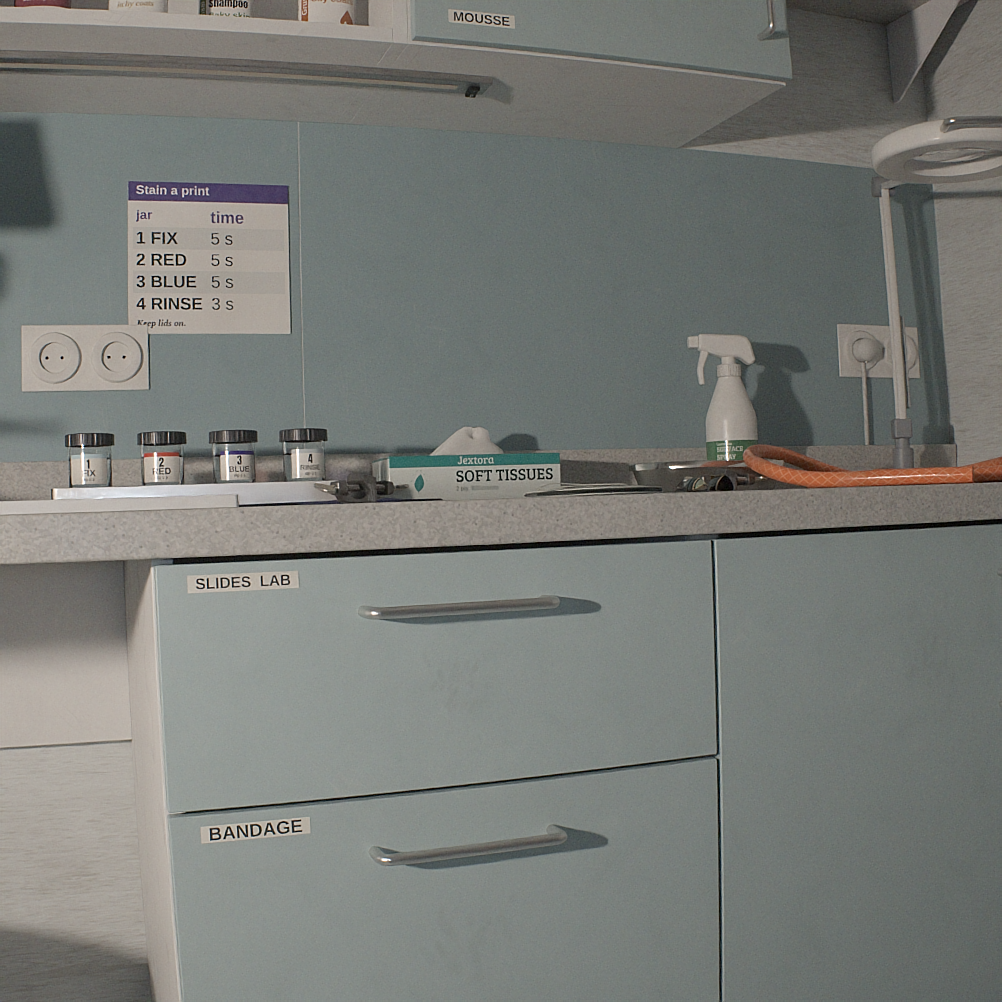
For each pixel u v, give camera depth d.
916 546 1.187
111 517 0.913
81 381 1.485
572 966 1.054
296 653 0.979
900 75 1.893
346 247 1.607
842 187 1.876
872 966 1.164
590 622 1.066
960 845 1.203
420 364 1.638
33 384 1.465
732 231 1.805
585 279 1.722
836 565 1.154
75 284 1.488
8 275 1.460
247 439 1.335
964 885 1.204
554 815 1.051
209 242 1.543
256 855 0.964
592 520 1.046
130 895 1.494
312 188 1.592
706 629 1.104
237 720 0.961
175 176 1.532
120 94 1.432
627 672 1.077
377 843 0.998
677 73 1.450
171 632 0.946
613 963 1.068
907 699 1.180
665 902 1.086
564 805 1.054
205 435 1.540
